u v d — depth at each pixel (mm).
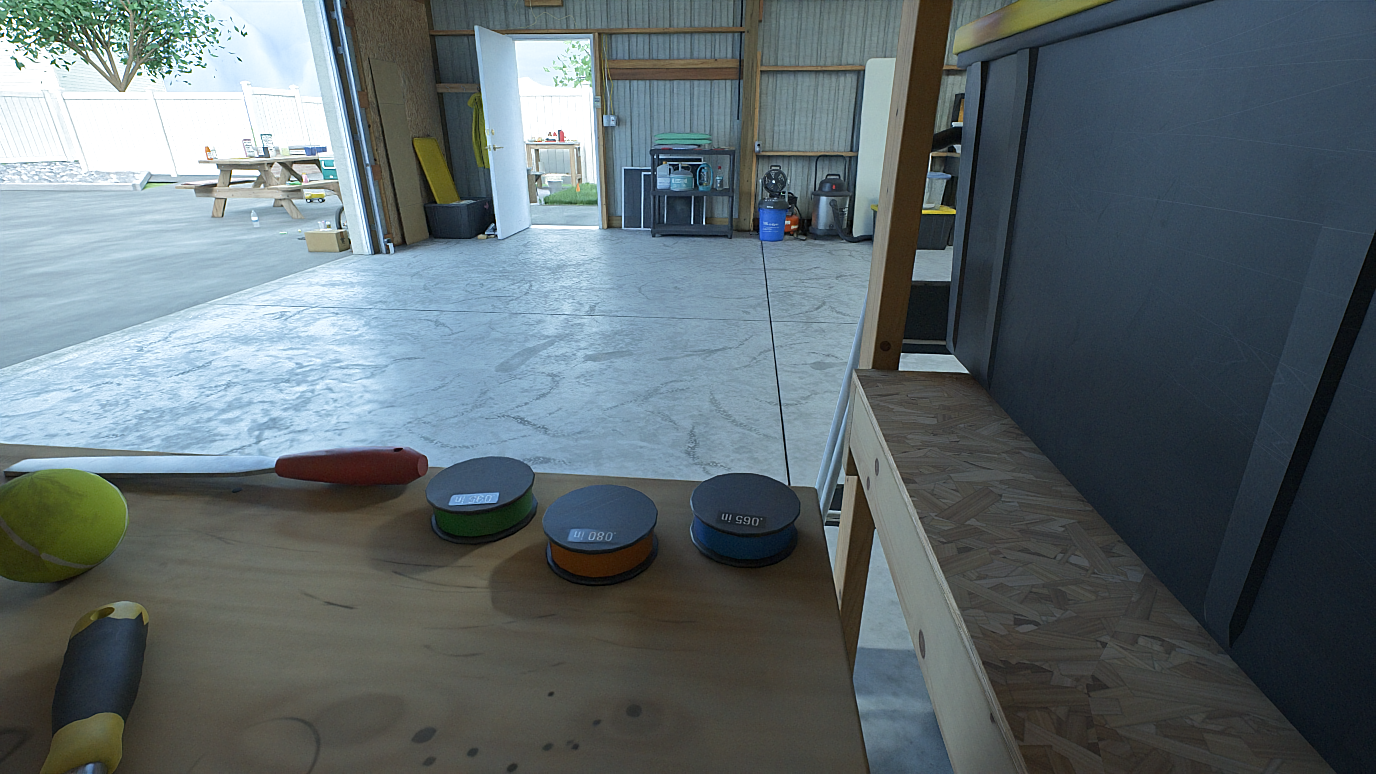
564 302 4330
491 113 6254
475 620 336
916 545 526
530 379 3013
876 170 6646
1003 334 710
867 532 956
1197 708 355
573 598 352
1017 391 677
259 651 316
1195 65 398
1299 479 330
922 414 718
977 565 471
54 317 3957
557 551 367
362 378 3019
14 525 330
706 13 6571
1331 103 306
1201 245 397
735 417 2627
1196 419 406
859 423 791
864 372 840
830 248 6283
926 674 486
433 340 3556
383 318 3958
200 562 380
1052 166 586
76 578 366
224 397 2804
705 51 6710
